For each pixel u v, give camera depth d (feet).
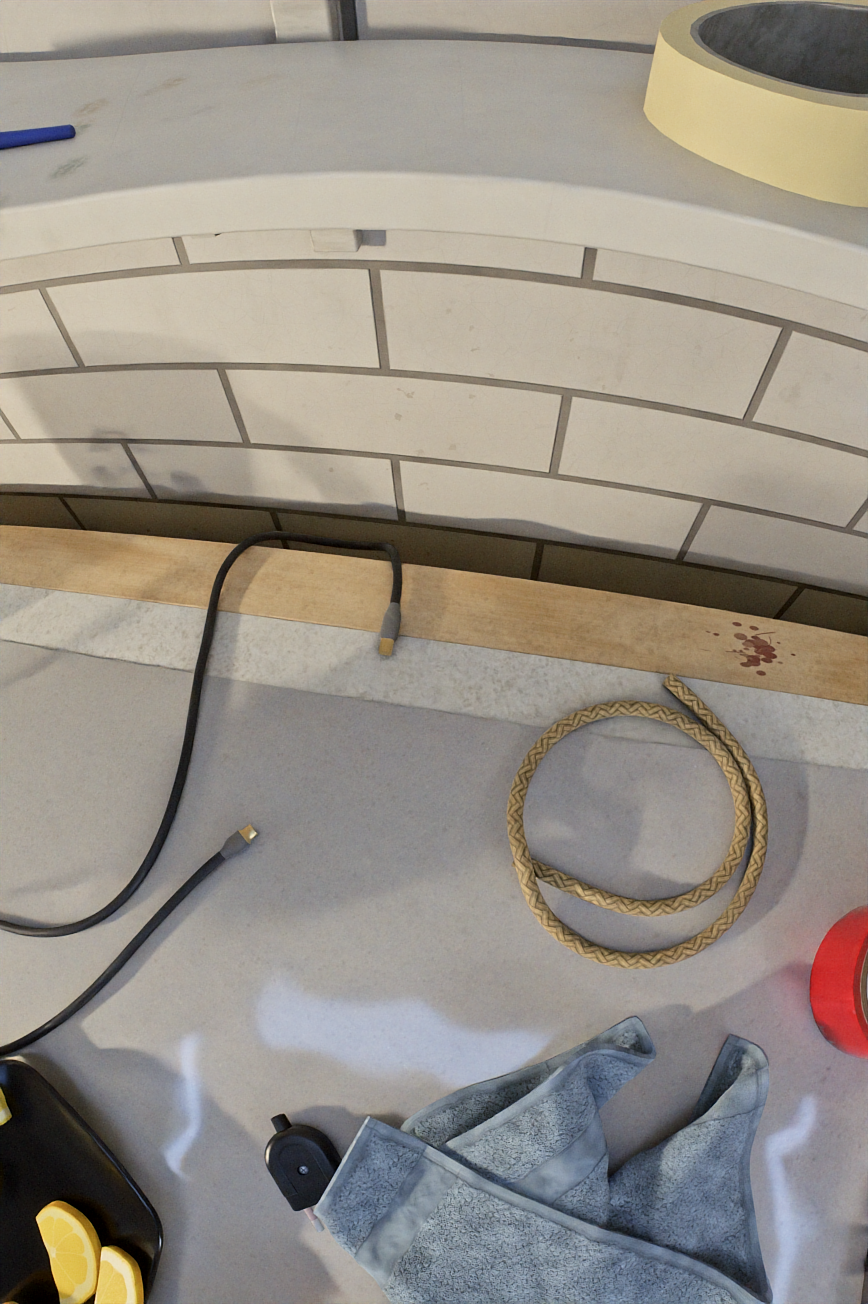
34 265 1.128
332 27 0.676
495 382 1.337
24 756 1.449
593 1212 0.938
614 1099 1.128
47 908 1.303
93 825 1.380
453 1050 1.184
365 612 1.574
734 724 1.436
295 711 1.477
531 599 1.575
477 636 1.540
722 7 0.512
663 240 0.494
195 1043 1.192
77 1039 1.186
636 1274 0.890
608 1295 0.869
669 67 0.471
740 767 1.367
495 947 1.265
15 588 1.649
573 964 1.245
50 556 1.683
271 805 1.393
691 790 1.377
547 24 0.661
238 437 1.627
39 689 1.519
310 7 0.652
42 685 1.523
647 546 1.760
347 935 1.282
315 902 1.310
